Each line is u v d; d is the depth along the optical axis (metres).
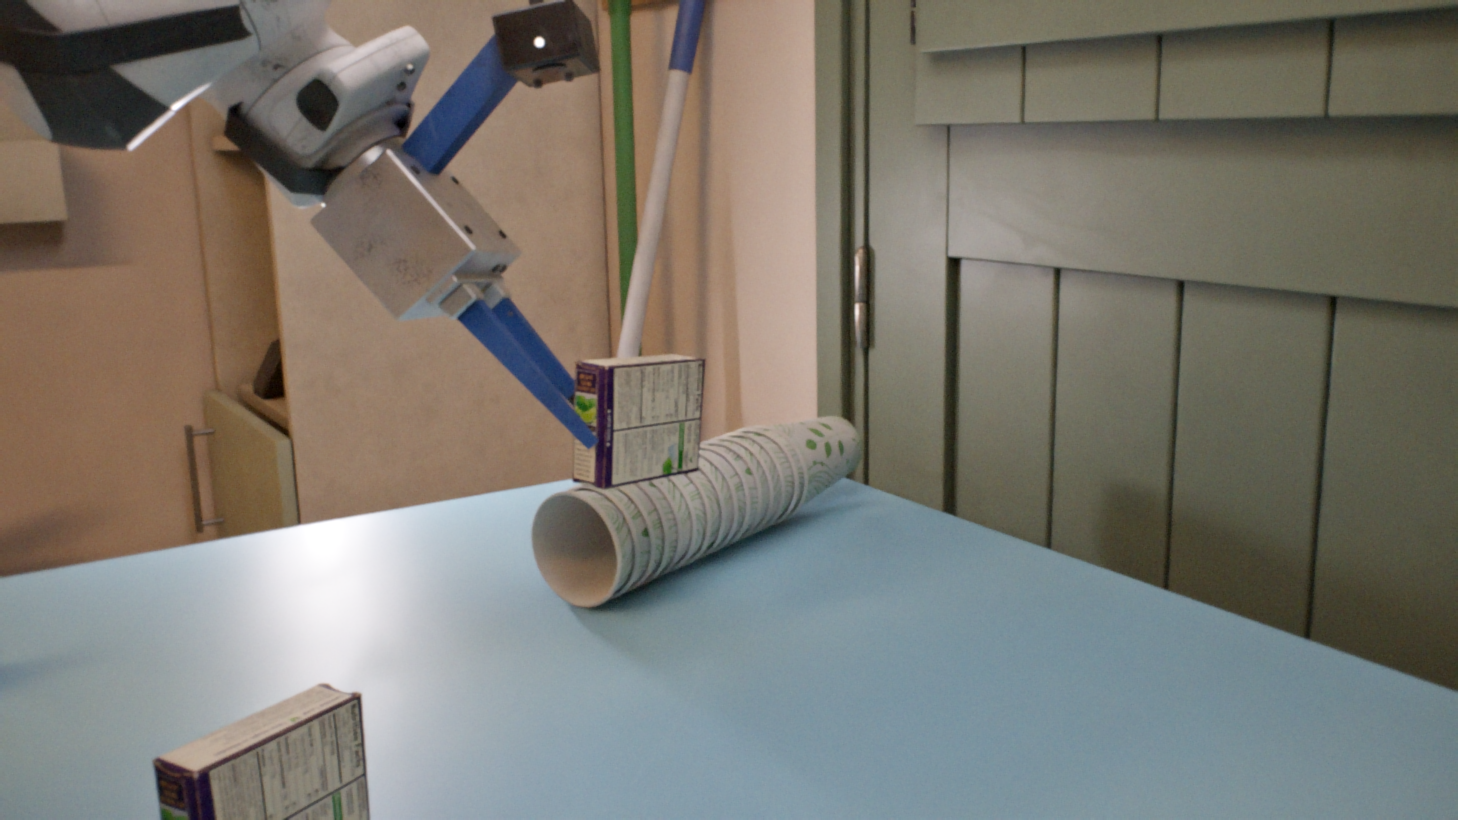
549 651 0.798
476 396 1.625
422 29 1.510
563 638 0.818
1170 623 0.821
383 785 0.638
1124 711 0.701
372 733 0.694
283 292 1.474
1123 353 1.024
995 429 1.155
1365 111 0.803
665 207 1.417
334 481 1.543
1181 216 0.950
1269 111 0.857
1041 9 0.987
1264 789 0.616
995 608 0.853
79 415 1.752
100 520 1.789
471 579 0.930
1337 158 0.844
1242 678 0.739
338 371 1.524
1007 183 1.090
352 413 1.541
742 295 1.441
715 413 1.522
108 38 0.604
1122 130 0.984
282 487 1.512
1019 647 0.789
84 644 0.825
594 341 1.703
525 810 0.612
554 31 0.713
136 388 1.786
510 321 0.791
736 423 1.487
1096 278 1.036
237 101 0.722
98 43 0.602
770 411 1.425
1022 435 1.128
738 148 1.409
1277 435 0.919
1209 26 0.869
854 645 0.797
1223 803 0.605
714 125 1.442
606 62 1.627
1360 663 0.755
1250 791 0.615
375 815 0.610
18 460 1.721
